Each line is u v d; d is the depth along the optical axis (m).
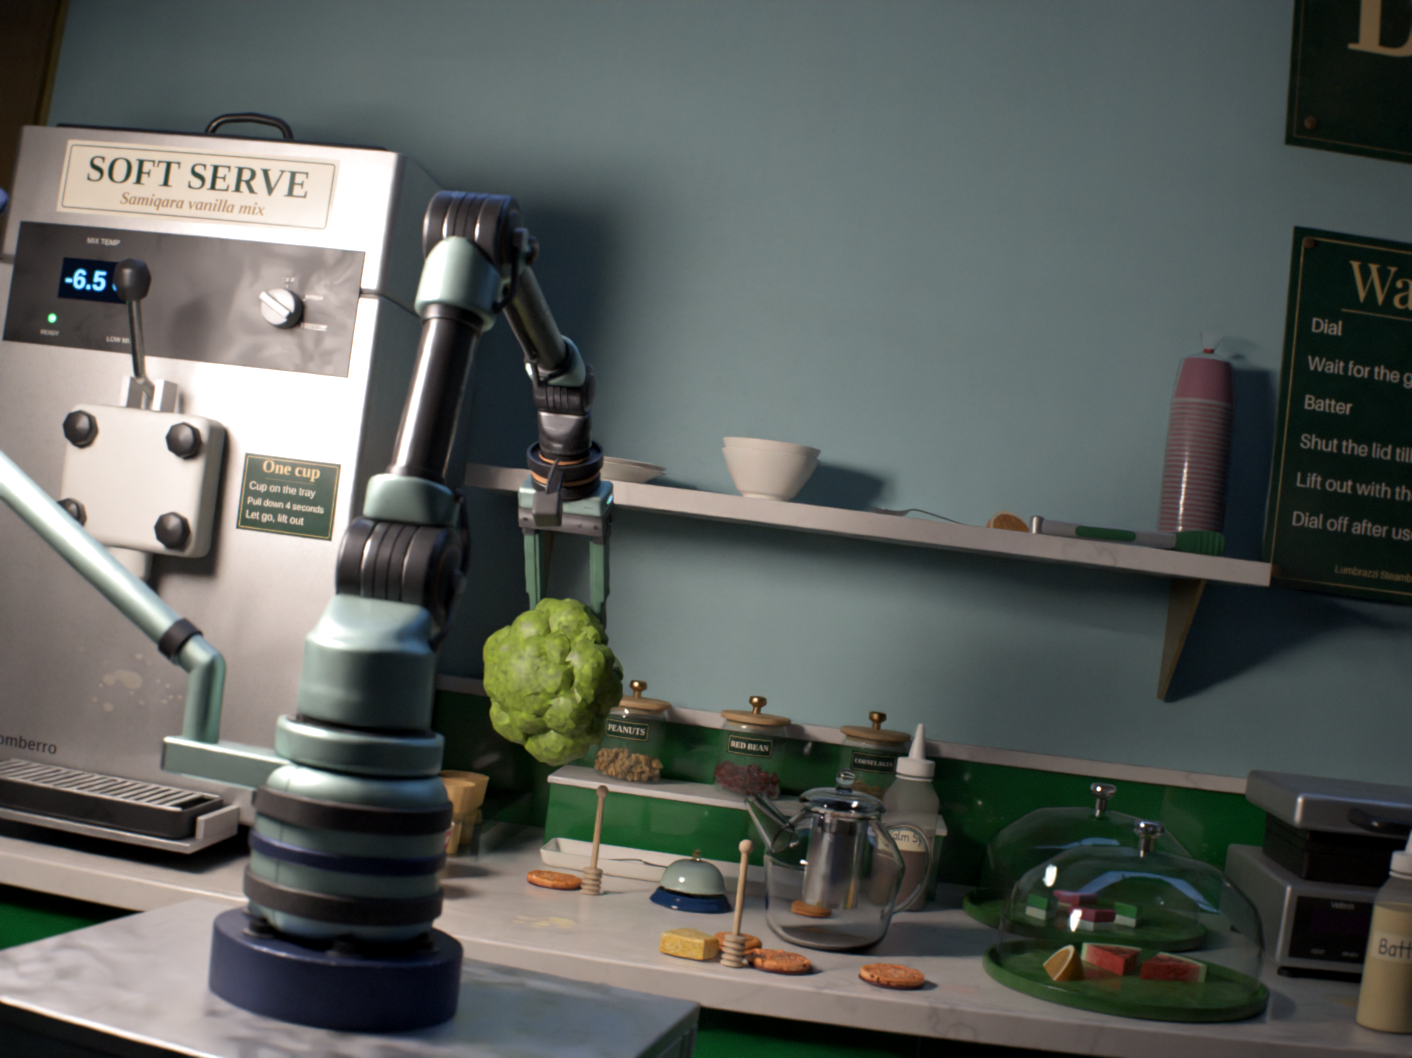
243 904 1.545
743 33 2.215
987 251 2.184
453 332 1.287
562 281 2.225
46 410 1.758
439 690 2.204
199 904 1.438
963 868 2.147
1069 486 2.169
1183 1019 1.508
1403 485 2.112
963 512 2.179
